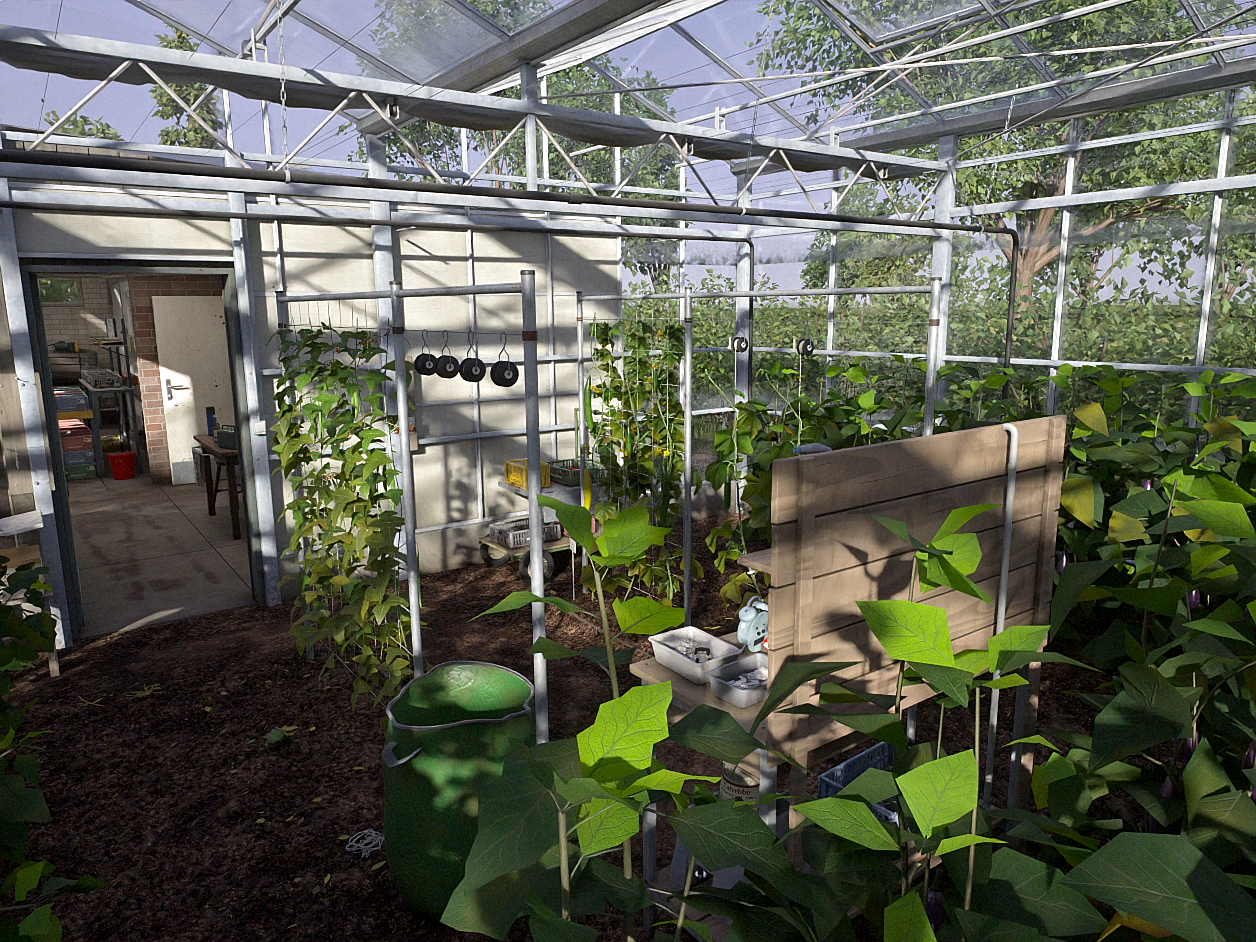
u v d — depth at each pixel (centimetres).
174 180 305.8
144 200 469.8
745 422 412.6
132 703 387.0
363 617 315.0
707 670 224.9
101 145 455.6
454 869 235.9
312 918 250.1
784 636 191.6
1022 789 266.0
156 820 301.2
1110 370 434.6
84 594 568.4
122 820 302.8
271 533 534.3
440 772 232.5
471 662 273.8
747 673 228.1
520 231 576.8
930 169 556.7
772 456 376.2
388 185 292.1
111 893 259.9
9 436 448.9
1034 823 129.7
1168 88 452.1
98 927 246.1
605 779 68.2
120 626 509.7
